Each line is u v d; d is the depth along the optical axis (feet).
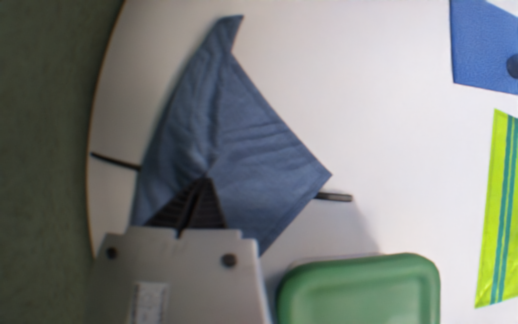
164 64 0.422
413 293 0.651
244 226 0.553
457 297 1.027
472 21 1.207
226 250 0.240
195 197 0.389
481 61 1.225
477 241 1.130
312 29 0.722
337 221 0.743
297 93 0.690
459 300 1.032
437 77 1.051
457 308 1.021
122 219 0.306
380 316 0.579
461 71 1.128
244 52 0.584
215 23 0.520
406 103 0.946
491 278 1.168
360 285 0.557
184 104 0.416
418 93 0.984
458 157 1.095
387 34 0.907
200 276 0.183
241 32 0.575
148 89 0.391
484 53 1.244
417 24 1.000
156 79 0.407
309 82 0.715
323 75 0.746
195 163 0.431
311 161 0.700
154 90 0.405
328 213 0.727
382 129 0.875
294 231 0.653
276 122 0.642
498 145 1.267
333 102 0.765
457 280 1.035
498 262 1.208
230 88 0.556
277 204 0.608
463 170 1.108
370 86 0.854
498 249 1.214
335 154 0.759
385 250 0.840
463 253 1.070
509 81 1.359
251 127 0.594
